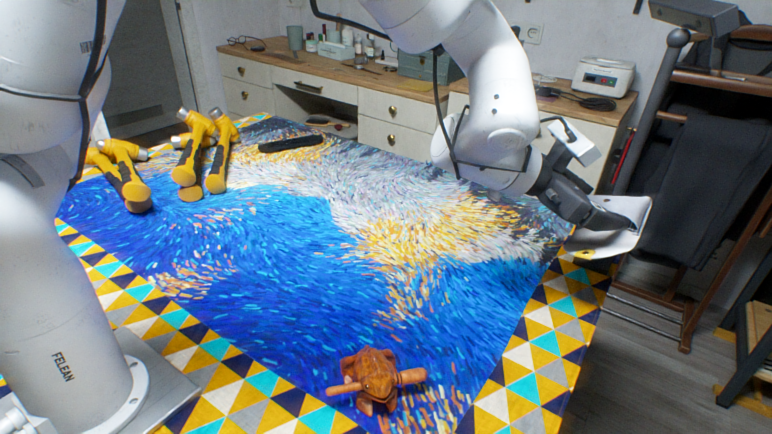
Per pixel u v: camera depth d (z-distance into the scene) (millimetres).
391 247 788
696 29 533
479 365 579
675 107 1442
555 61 1765
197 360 565
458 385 551
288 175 1016
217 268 721
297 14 2403
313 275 718
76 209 852
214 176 897
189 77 2170
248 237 799
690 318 1619
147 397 505
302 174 1024
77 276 402
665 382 1483
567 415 1359
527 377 567
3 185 325
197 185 891
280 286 691
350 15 2214
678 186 1337
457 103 1628
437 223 870
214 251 760
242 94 2198
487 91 470
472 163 512
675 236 1413
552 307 681
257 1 2333
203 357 570
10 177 333
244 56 2106
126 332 585
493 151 489
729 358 1587
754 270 1692
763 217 1401
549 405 533
